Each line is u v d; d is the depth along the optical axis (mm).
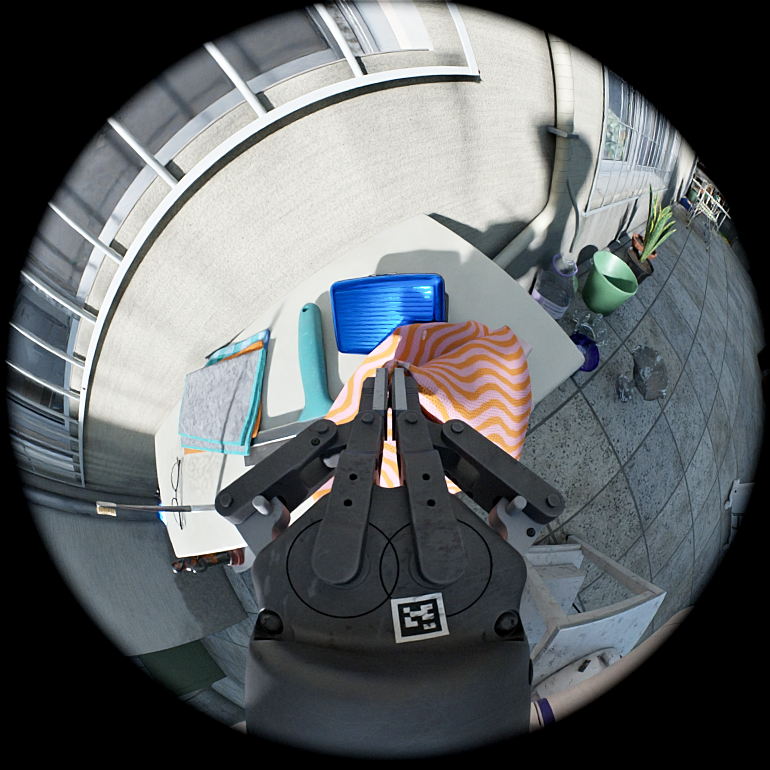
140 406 324
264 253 282
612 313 691
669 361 500
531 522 57
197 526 236
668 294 546
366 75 87
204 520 235
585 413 640
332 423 90
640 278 578
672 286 532
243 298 325
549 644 102
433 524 51
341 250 349
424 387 133
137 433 366
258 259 285
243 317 355
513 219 428
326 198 255
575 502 551
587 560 433
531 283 761
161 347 280
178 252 191
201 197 154
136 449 400
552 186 323
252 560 573
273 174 186
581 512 527
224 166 139
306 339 236
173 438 320
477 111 164
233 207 195
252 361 270
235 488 62
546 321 190
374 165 234
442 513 54
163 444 332
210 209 176
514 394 168
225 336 362
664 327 542
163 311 238
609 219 542
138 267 156
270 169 178
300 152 175
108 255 97
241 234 235
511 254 481
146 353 262
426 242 268
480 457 75
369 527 57
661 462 415
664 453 418
